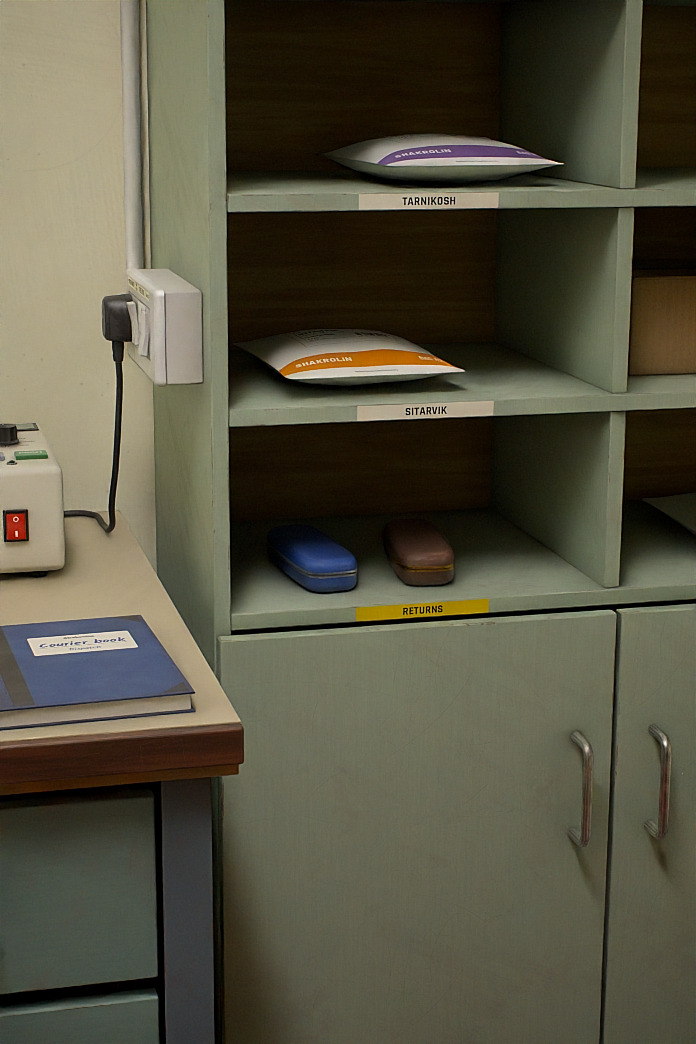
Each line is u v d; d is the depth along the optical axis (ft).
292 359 5.783
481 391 5.822
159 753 4.458
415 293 6.750
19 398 6.547
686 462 7.168
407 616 5.778
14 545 5.694
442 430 6.896
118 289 6.544
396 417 5.620
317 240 6.617
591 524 6.011
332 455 6.814
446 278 6.766
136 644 4.946
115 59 6.362
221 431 5.499
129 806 4.594
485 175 5.733
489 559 6.277
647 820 6.087
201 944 4.708
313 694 5.698
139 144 6.382
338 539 6.529
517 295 6.584
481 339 6.852
